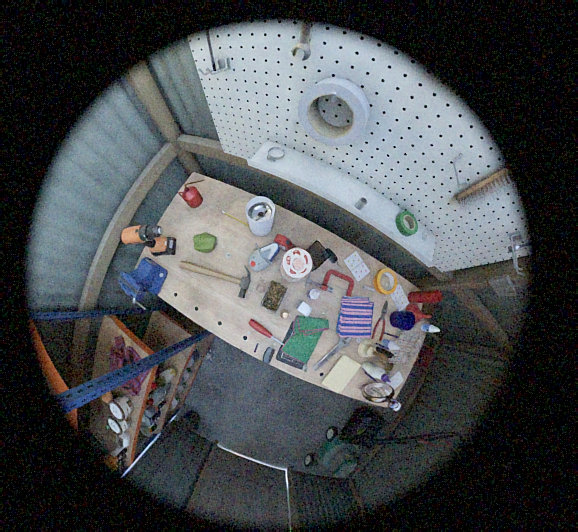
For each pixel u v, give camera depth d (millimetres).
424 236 334
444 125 124
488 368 698
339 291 670
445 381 1107
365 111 161
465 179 169
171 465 781
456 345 1166
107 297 625
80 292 444
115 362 532
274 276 671
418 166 222
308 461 1205
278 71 172
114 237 516
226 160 592
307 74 163
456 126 110
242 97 249
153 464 686
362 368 618
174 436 1117
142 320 986
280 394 1422
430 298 526
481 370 767
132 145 407
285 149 359
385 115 175
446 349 1302
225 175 803
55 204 232
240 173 751
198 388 1404
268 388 1428
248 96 244
